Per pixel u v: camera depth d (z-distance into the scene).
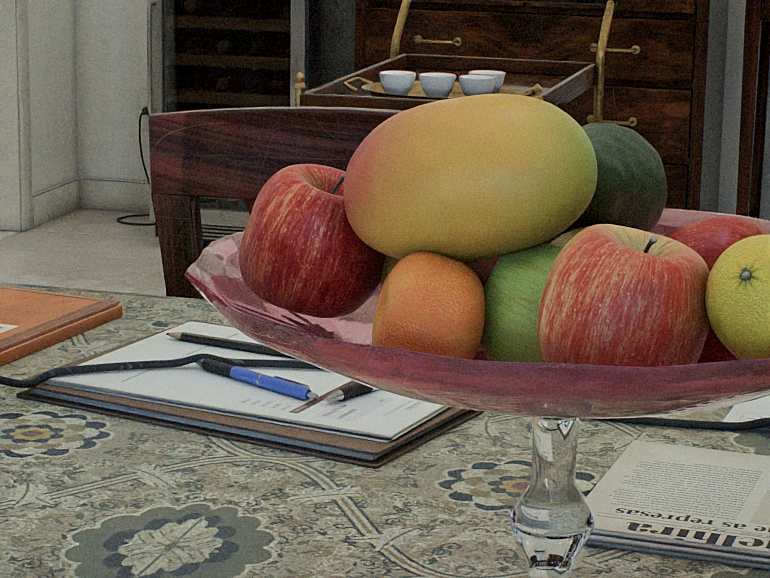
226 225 5.581
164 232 2.054
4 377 1.493
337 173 1.024
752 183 5.594
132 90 6.142
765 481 1.311
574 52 5.247
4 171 5.857
